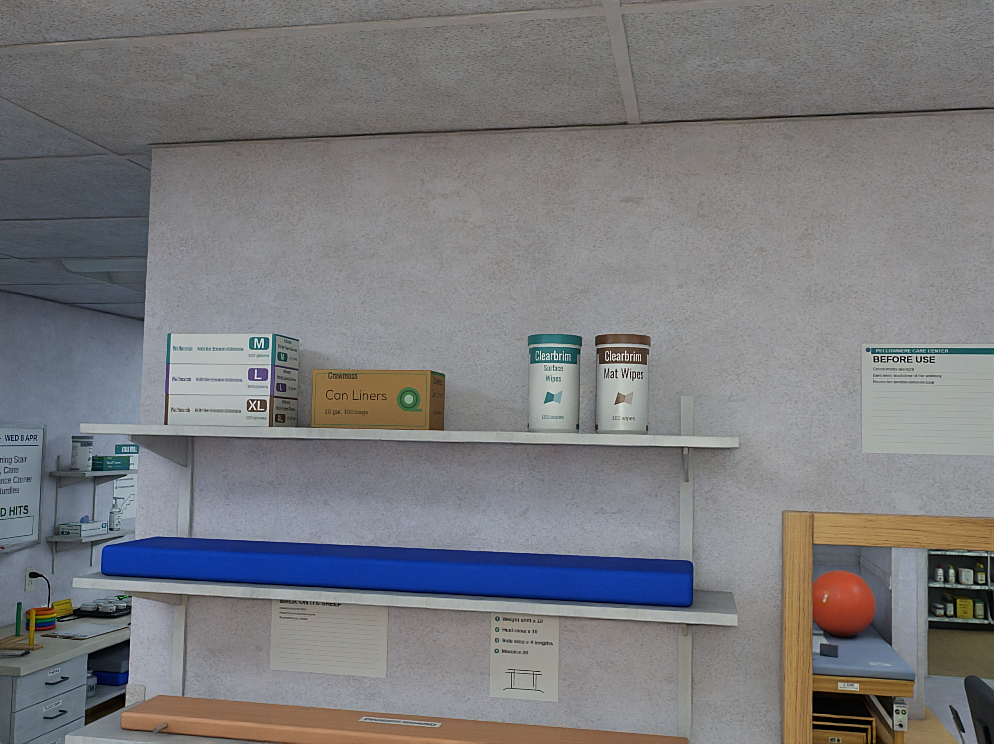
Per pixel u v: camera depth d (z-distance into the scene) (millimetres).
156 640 2109
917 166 1864
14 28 1560
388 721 1865
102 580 1859
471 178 2038
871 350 1856
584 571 1712
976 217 1837
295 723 1841
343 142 2101
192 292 2148
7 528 4615
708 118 1925
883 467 1840
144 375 2157
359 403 1860
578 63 1654
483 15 1465
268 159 2133
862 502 1843
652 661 1900
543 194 2005
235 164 2148
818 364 1875
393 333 2049
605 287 1967
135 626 2121
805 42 1548
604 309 1965
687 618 1640
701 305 1927
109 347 5426
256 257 2123
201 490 2112
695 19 1472
